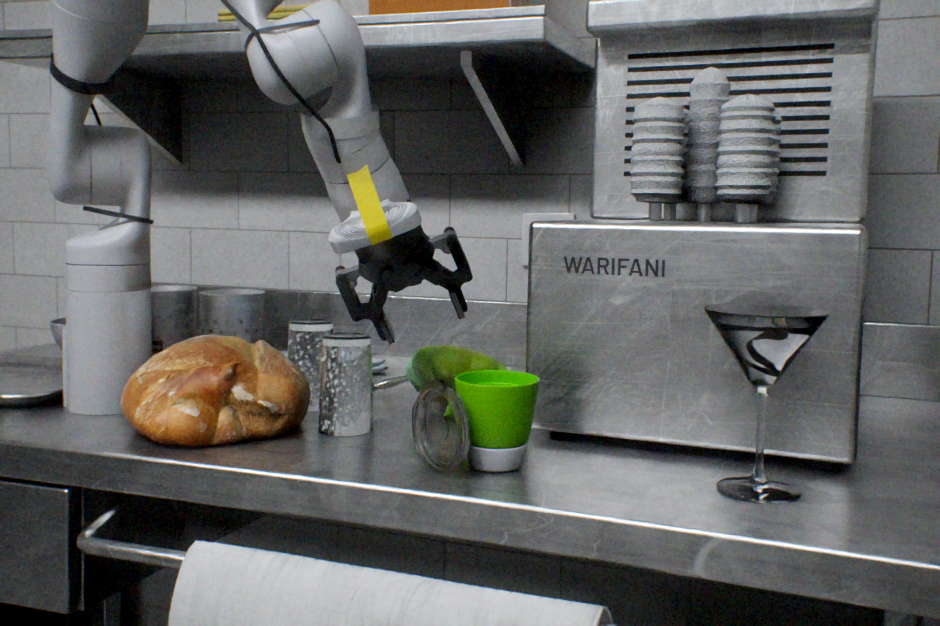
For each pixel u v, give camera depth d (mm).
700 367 936
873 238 1297
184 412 952
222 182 1656
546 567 1499
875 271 1299
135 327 1114
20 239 1821
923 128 1266
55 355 1516
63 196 1085
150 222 1116
